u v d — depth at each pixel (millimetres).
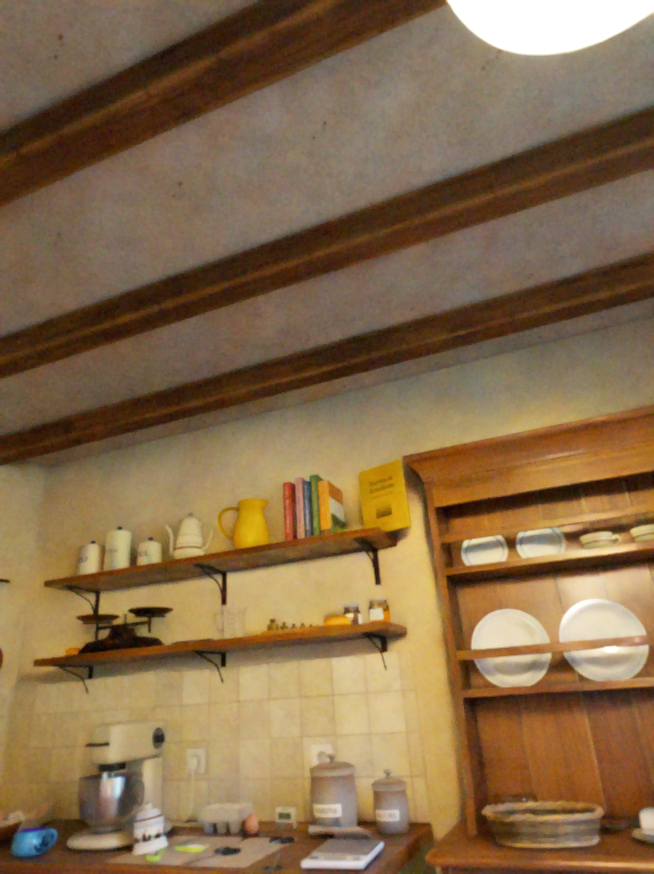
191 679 2367
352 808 1821
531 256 1837
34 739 2554
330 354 2193
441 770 1918
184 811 2187
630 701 1773
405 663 2071
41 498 3077
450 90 1314
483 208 1499
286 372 2243
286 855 1590
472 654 1830
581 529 1997
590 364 2206
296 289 1916
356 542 2148
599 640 1712
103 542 2811
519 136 1434
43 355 1989
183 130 1366
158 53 1191
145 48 1192
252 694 2246
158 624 2531
